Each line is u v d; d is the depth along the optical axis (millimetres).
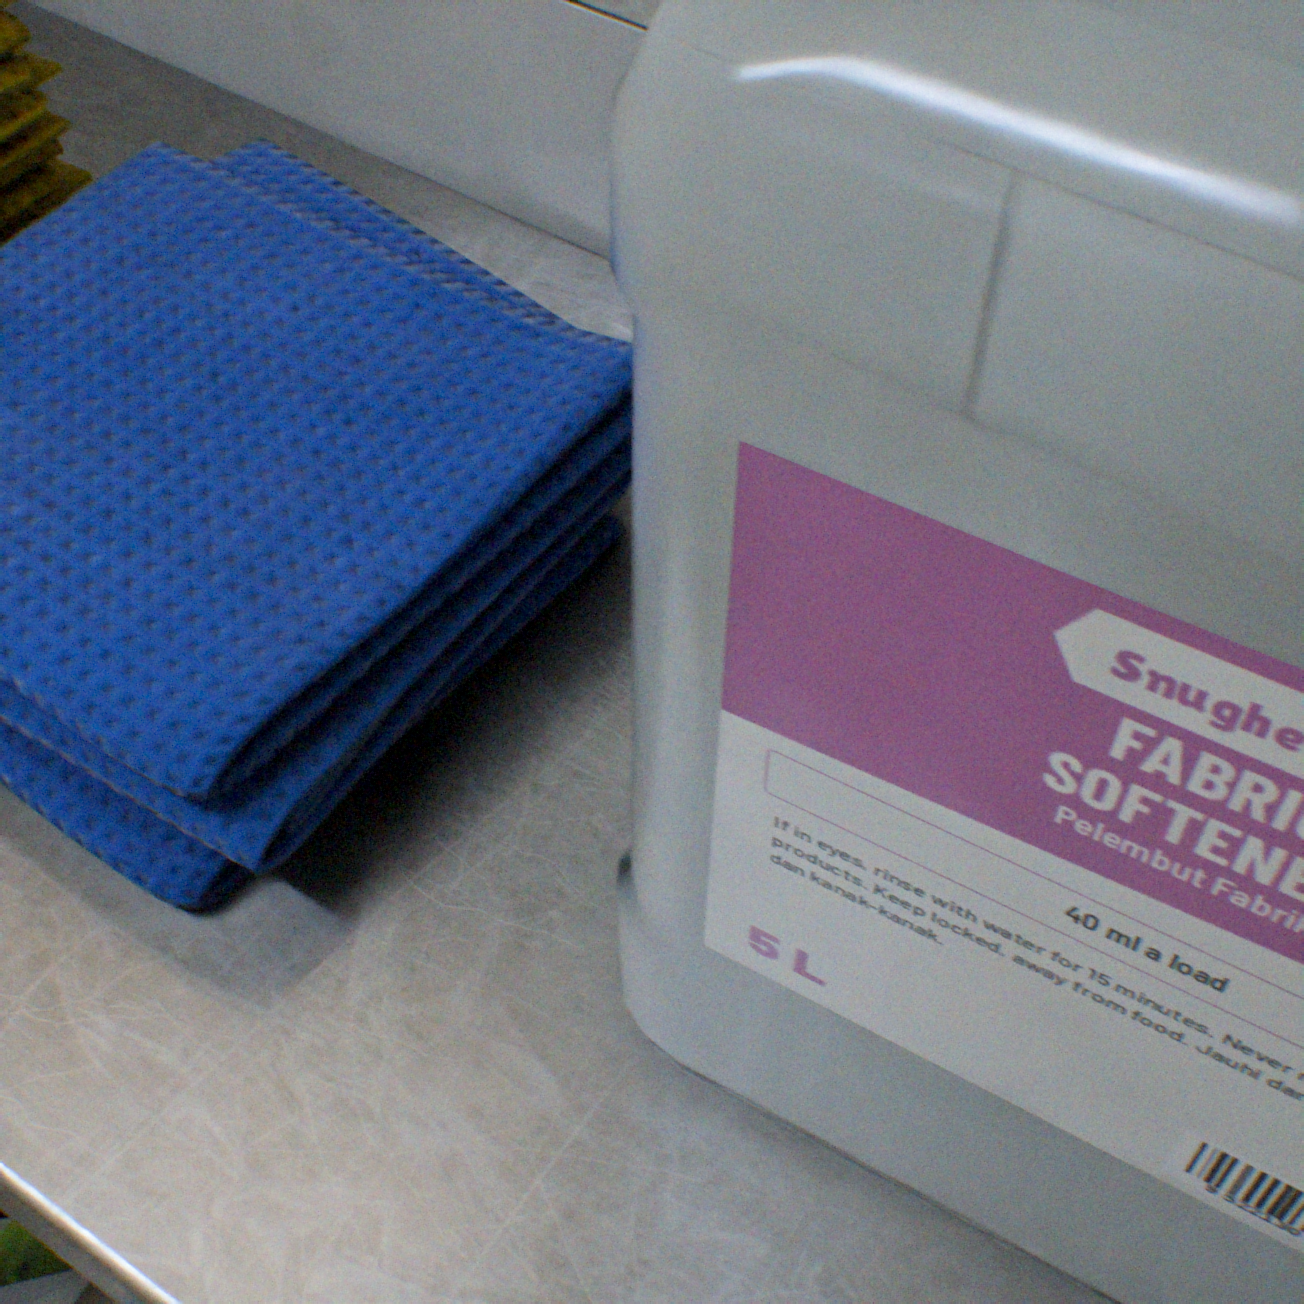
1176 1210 275
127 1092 339
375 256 429
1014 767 219
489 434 387
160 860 361
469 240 511
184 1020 349
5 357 405
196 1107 337
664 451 216
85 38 578
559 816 381
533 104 489
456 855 375
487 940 361
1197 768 201
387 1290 315
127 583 360
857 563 207
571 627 416
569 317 489
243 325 413
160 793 350
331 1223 323
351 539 368
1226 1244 273
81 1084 340
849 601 213
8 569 361
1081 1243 296
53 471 381
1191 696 193
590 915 366
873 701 224
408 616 364
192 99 556
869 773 236
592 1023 350
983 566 196
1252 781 198
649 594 241
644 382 213
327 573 362
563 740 395
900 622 211
